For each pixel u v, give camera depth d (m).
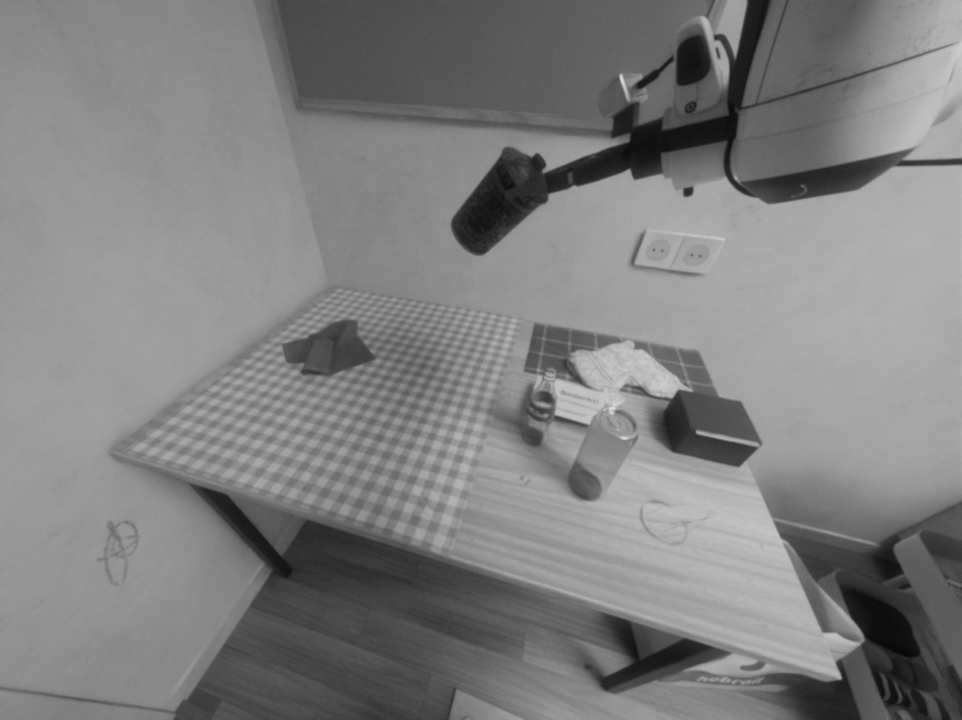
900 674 0.829
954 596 0.679
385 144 0.795
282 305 0.931
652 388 0.754
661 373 0.806
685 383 0.794
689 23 0.265
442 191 0.828
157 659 0.776
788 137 0.207
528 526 0.515
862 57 0.175
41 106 0.448
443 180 0.812
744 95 0.225
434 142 0.766
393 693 0.896
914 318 0.738
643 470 0.602
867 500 1.090
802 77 0.191
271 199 0.827
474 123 0.723
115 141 0.527
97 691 0.663
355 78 0.719
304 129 0.821
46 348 0.498
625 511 0.541
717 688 0.904
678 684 0.900
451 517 0.519
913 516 1.083
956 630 0.662
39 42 0.436
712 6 0.532
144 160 0.567
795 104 0.198
